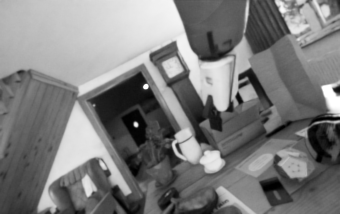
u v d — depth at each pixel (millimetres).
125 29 1693
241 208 366
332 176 324
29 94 1524
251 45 2582
